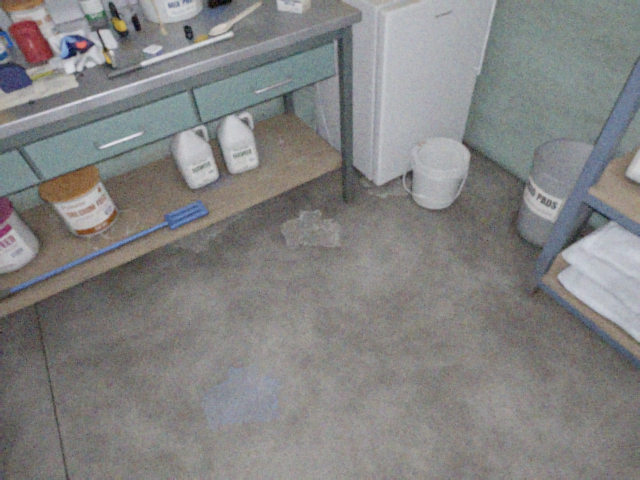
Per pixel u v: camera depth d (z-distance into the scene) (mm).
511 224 1938
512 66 1891
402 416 1408
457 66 1862
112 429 1439
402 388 1470
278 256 1899
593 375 1459
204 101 1378
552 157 1787
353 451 1346
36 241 1698
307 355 1574
